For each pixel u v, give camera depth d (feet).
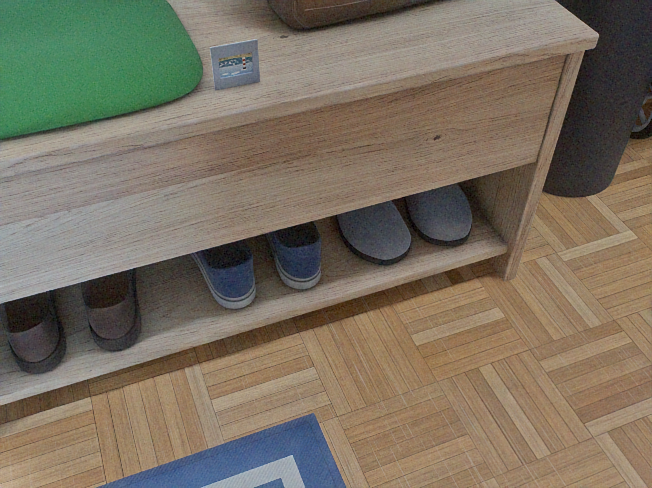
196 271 3.530
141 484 2.986
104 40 2.461
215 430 3.192
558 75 2.918
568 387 3.376
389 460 3.099
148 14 2.624
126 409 3.262
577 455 3.127
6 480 3.011
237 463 3.059
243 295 3.296
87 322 3.294
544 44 2.693
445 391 3.352
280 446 3.119
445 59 2.606
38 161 2.201
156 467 3.041
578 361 3.484
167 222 2.658
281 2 2.657
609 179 4.336
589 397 3.338
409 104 2.715
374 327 3.617
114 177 2.429
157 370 3.415
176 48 2.482
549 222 4.187
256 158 2.610
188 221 2.695
